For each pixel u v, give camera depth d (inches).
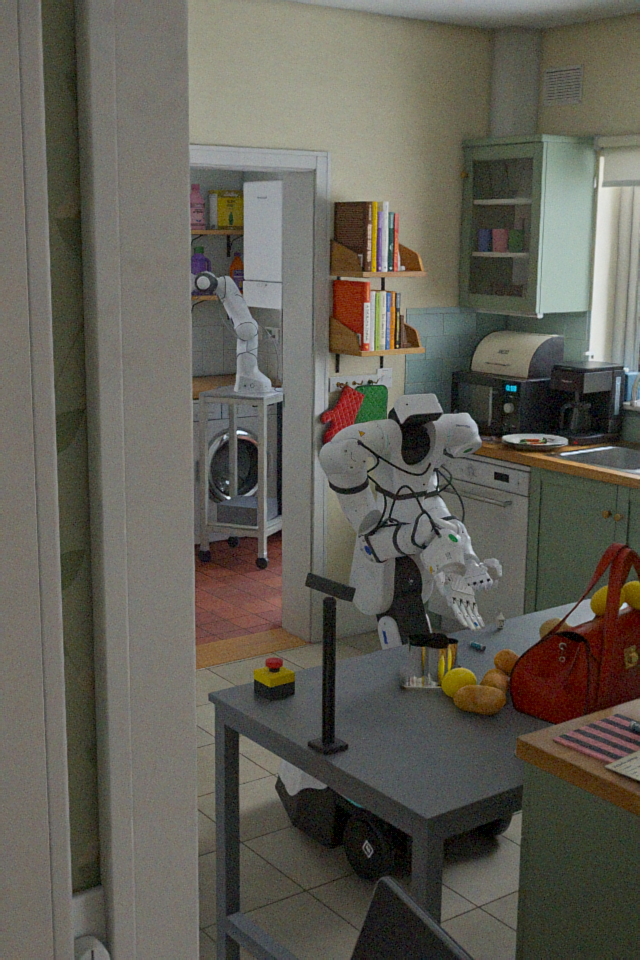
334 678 96.87
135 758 32.39
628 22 198.64
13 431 24.63
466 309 221.85
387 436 132.08
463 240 217.44
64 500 30.61
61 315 29.73
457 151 214.59
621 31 199.96
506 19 204.13
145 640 31.95
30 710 25.91
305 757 98.88
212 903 130.98
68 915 27.59
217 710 109.45
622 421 206.85
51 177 28.99
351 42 197.95
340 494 131.43
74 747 31.97
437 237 215.27
